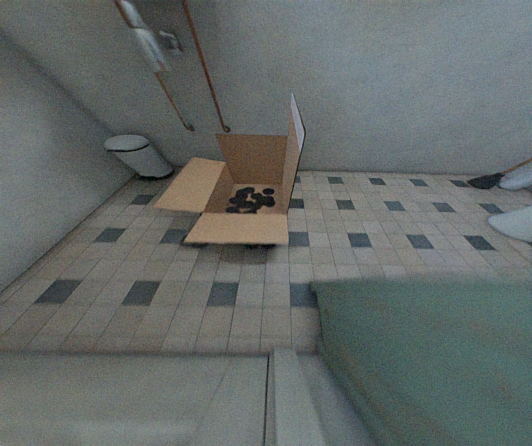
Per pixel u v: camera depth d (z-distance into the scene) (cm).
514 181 90.4
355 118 69.9
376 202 82.6
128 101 64.7
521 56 50.1
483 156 89.6
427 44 47.9
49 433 19.8
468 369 10.5
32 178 54.1
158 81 58.0
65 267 54.6
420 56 50.5
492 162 93.9
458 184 96.1
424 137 78.5
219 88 59.8
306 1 40.9
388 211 78.2
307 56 50.9
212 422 21.0
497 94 60.3
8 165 49.2
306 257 59.8
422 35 46.2
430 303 12.6
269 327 44.6
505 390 8.8
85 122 68.4
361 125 73.0
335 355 31.6
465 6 41.3
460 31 45.4
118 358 37.4
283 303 48.8
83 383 28.3
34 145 54.3
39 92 54.9
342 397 25.9
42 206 56.7
